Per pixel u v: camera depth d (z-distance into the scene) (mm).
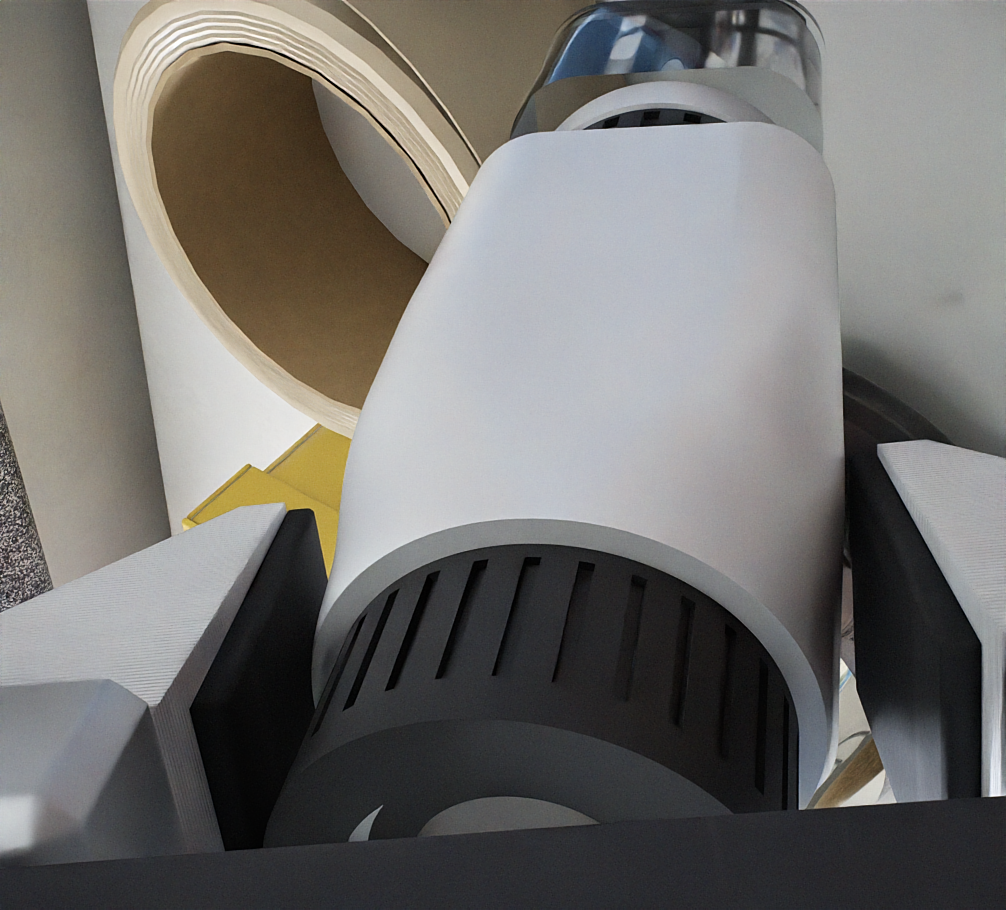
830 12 204
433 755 65
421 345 92
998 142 201
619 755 63
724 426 81
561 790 65
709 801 64
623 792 64
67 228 386
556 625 69
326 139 289
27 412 413
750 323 89
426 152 207
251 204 276
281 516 93
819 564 81
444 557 76
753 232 100
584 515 74
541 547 74
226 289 271
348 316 281
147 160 253
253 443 392
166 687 68
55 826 54
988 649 66
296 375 270
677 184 109
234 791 72
